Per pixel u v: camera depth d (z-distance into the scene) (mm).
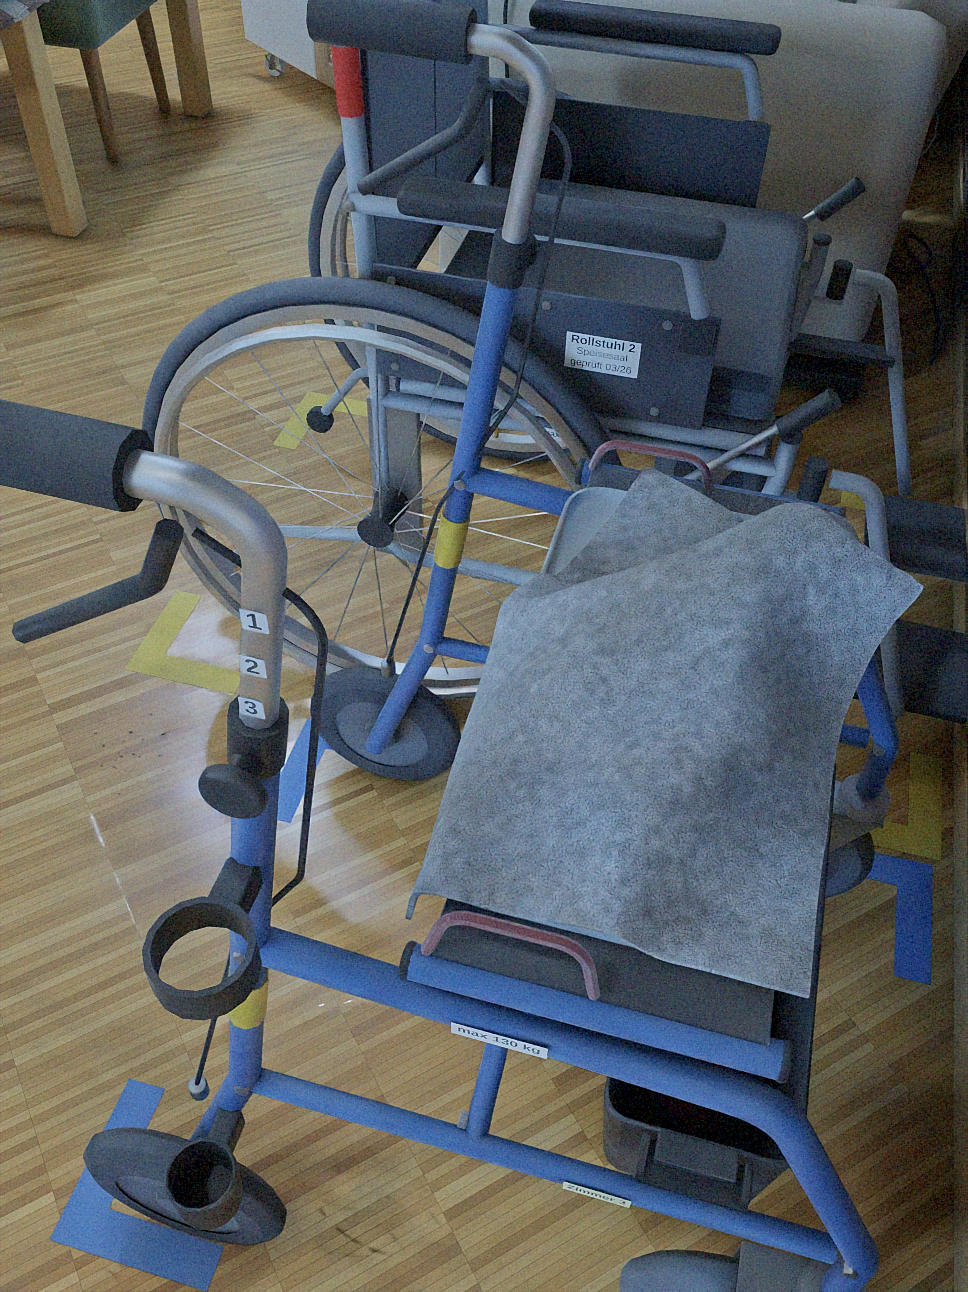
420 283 1162
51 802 1431
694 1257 930
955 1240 1103
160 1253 1086
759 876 701
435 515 1064
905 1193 1137
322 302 1156
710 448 1225
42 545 1748
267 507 1819
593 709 740
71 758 1477
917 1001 1275
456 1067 1214
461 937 687
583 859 678
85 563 1723
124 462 446
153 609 1661
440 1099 1191
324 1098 880
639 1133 875
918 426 2000
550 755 735
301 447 1924
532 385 1159
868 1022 1257
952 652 1483
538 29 1407
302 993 1266
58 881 1355
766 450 1194
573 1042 693
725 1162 845
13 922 1318
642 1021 653
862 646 776
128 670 1581
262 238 2398
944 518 1664
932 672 1458
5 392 2012
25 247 2353
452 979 671
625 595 782
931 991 1284
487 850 703
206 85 2760
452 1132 865
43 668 1580
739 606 745
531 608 833
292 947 713
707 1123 941
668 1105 948
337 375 2068
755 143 1423
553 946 645
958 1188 1126
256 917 679
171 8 2615
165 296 2236
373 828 1415
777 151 1707
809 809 734
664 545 921
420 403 1277
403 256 1267
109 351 2104
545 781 720
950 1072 1221
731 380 1190
